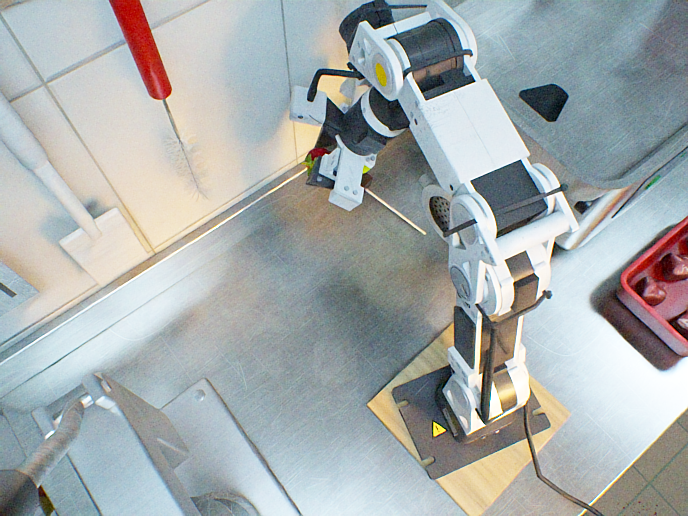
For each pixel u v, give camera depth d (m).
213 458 0.744
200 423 0.763
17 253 0.631
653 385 0.812
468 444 0.753
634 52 0.655
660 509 1.572
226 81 0.641
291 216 0.924
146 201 0.708
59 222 0.637
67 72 0.503
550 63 0.646
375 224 0.919
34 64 0.478
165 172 0.690
